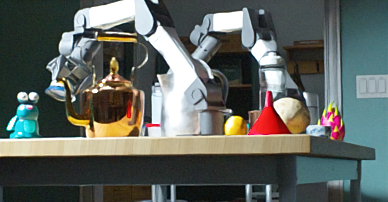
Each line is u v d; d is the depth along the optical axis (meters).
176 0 8.386
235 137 2.154
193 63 2.456
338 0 4.810
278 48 8.086
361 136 4.742
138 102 2.430
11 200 5.277
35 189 5.240
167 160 2.258
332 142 2.428
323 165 2.654
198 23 8.311
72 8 5.255
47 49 5.281
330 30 4.813
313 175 2.479
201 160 2.234
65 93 2.423
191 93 2.405
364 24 4.779
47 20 5.294
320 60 7.953
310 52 8.003
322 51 7.974
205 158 2.231
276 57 2.482
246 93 8.114
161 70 8.102
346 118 4.770
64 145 2.276
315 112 3.507
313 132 2.968
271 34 2.886
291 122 2.329
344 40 4.802
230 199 8.086
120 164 2.292
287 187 2.162
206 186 8.156
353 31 4.792
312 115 3.501
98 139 2.252
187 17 8.345
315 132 2.965
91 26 2.659
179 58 2.459
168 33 2.494
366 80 4.750
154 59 8.101
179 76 2.454
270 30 2.899
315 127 2.964
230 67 8.091
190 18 8.336
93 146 2.254
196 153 2.179
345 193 4.744
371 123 4.732
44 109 5.259
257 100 7.940
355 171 3.395
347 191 4.742
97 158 2.311
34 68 5.296
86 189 5.137
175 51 2.469
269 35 2.884
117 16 2.608
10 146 2.317
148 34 2.515
